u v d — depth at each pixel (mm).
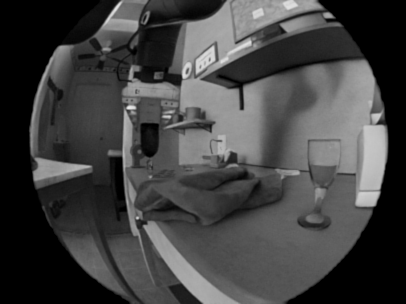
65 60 1233
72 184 218
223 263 97
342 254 55
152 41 224
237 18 760
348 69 324
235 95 833
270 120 652
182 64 1422
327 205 179
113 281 443
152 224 245
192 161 1204
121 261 703
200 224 165
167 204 185
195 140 1172
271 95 643
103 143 2569
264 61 523
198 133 1139
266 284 64
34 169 122
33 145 540
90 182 294
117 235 1039
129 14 1018
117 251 808
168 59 262
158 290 509
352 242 61
